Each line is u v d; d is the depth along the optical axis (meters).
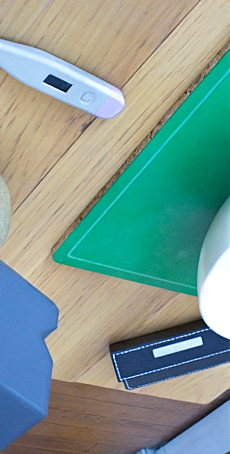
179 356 0.608
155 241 0.520
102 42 0.396
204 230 0.522
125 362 0.607
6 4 0.367
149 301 0.584
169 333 0.609
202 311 0.466
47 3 0.371
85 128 0.440
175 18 0.393
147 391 0.694
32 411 0.060
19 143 0.438
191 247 0.533
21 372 0.062
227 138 0.459
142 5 0.383
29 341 0.065
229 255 0.510
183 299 0.591
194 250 0.536
